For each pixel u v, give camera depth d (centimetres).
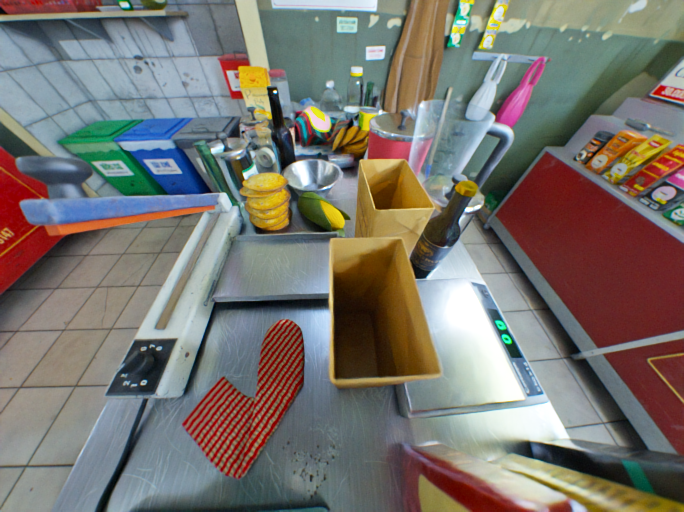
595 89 116.9
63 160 15.3
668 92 84.0
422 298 30.4
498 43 99.5
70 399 90.4
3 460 76.4
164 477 21.0
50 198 15.9
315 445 23.2
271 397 25.5
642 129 87.9
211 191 194.5
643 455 16.0
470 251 155.7
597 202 94.0
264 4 85.7
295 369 27.9
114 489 20.3
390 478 21.6
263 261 37.2
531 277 129.5
